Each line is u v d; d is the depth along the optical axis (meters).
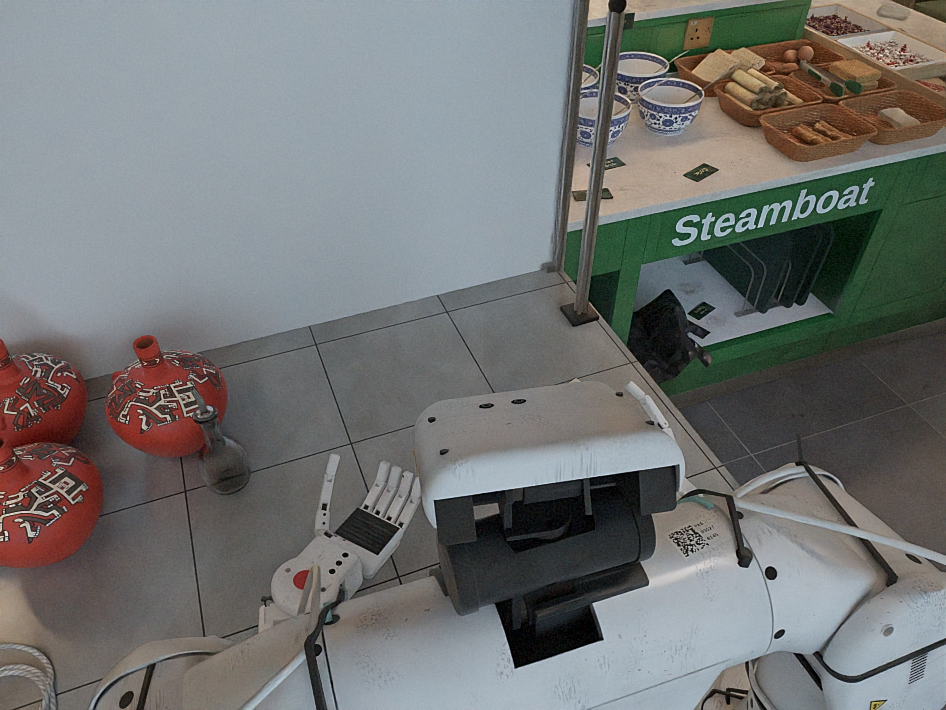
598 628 0.409
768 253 2.255
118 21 1.034
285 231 1.341
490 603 0.379
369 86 1.227
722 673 0.709
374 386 1.369
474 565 0.368
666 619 0.413
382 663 0.385
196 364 1.194
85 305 1.289
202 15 1.068
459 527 0.344
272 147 1.232
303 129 1.232
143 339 1.133
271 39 1.124
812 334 2.325
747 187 1.793
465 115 1.326
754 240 2.303
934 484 2.144
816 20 2.510
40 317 1.272
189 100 1.136
